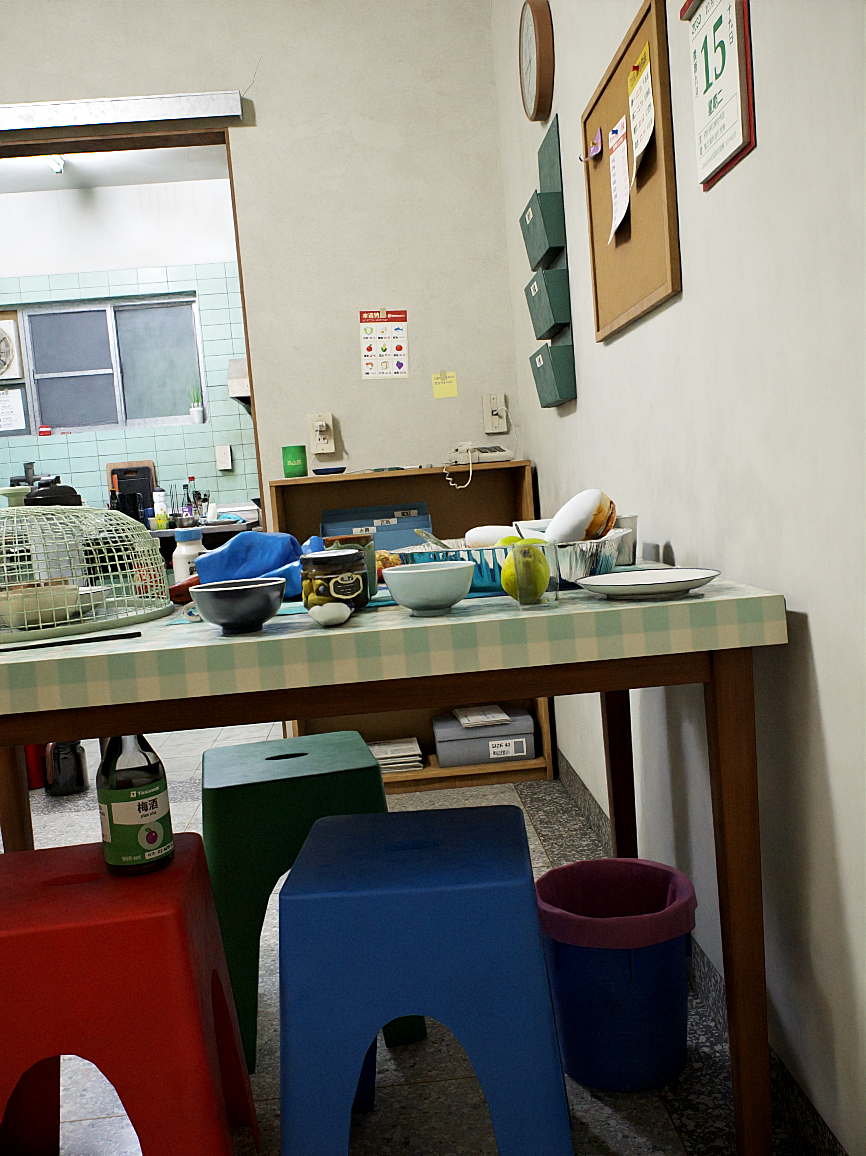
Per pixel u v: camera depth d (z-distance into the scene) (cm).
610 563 153.9
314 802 168.4
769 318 122.7
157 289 552.3
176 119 318.7
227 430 561.0
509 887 116.6
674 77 149.9
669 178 152.9
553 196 234.8
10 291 548.2
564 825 272.6
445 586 123.0
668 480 170.7
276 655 116.0
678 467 164.5
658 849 199.2
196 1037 117.7
